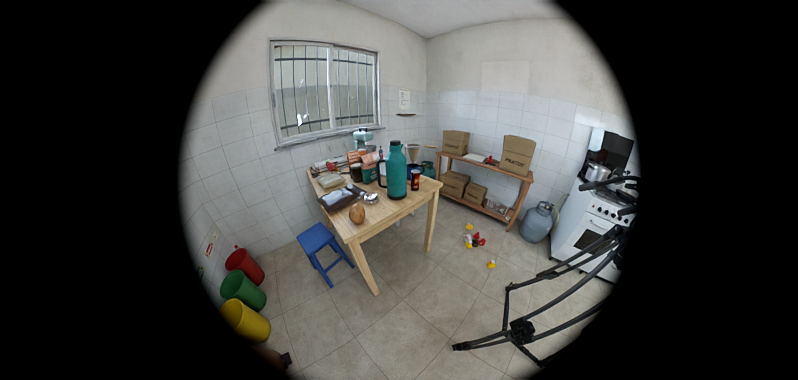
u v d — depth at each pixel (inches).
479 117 61.96
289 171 40.85
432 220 40.84
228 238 24.86
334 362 14.19
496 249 46.87
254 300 17.90
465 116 67.17
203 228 14.81
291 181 42.34
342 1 25.50
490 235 54.17
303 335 17.92
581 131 29.35
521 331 9.85
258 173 32.07
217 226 21.41
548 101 35.93
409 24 46.70
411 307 30.26
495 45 40.60
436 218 66.77
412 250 49.85
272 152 34.30
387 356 17.70
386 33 45.18
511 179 59.82
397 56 54.96
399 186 27.71
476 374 11.98
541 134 43.08
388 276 39.63
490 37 39.94
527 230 46.30
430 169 85.26
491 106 55.46
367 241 53.13
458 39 50.31
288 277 32.32
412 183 31.67
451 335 22.15
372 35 41.79
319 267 29.93
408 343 20.96
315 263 28.91
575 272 26.56
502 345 16.70
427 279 38.69
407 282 37.83
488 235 54.32
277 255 38.85
